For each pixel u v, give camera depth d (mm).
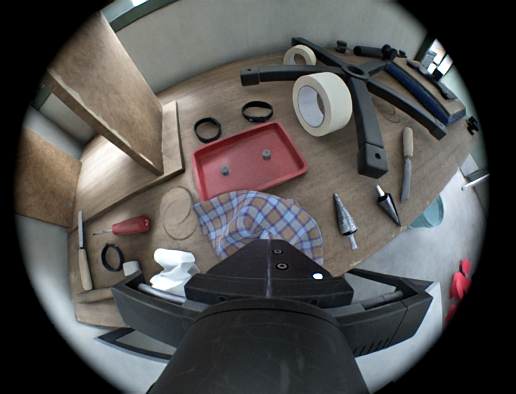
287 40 413
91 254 244
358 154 214
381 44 428
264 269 78
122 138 166
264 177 257
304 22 347
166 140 305
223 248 186
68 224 250
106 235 257
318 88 190
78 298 180
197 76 430
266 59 425
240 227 157
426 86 261
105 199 274
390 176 232
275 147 276
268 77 297
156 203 269
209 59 412
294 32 384
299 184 250
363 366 121
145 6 173
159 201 270
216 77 407
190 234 240
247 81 305
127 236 251
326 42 434
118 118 162
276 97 335
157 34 266
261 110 322
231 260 90
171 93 411
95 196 283
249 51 428
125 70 186
